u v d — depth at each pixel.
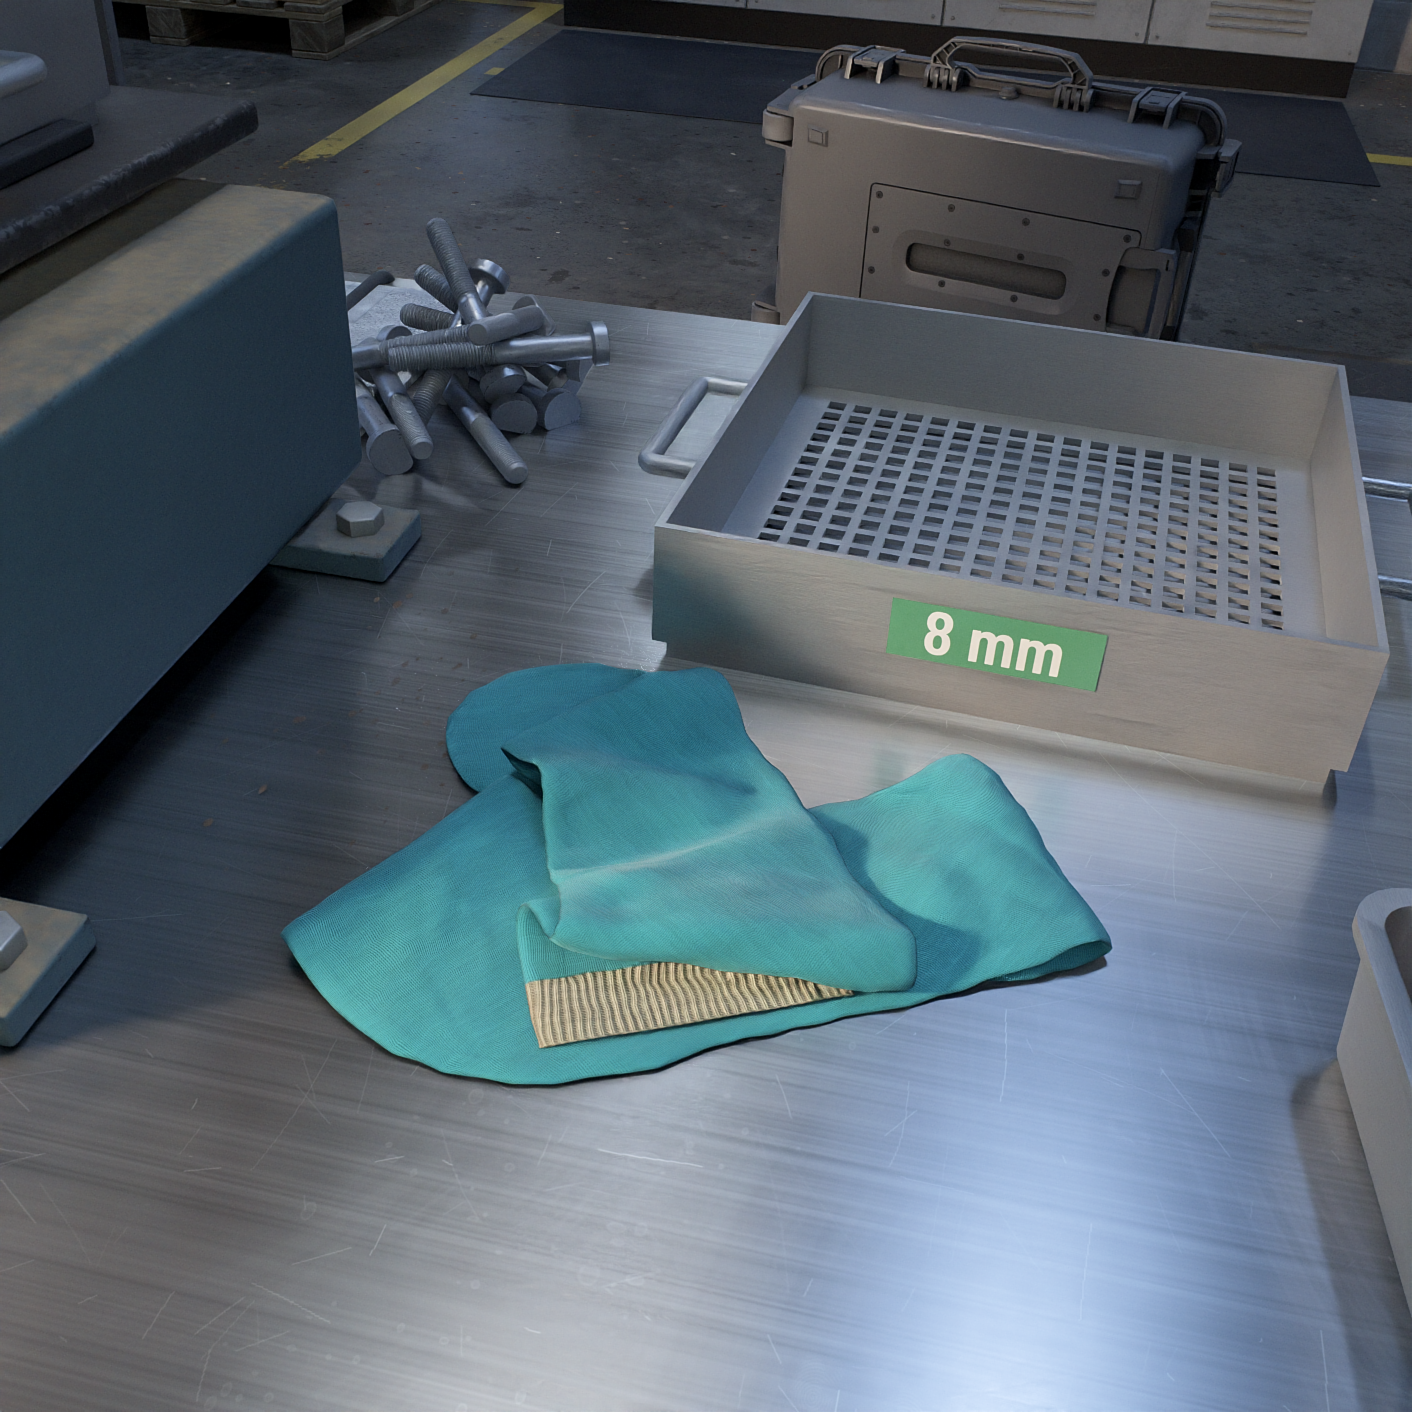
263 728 0.501
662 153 3.714
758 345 0.784
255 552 0.546
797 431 0.676
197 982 0.408
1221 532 0.615
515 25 4.800
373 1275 0.338
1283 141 4.012
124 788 0.473
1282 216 3.495
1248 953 0.433
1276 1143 0.378
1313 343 2.861
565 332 0.788
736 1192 0.360
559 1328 0.330
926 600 0.498
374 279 0.818
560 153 3.680
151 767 0.482
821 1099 0.384
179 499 0.488
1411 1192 0.337
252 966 0.414
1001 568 0.584
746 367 0.760
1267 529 0.618
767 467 0.646
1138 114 2.310
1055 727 0.516
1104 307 2.314
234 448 0.518
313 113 3.884
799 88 2.506
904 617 0.503
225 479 0.516
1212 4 4.350
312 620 0.555
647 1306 0.335
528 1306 0.334
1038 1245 0.351
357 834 0.460
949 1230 0.354
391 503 0.630
